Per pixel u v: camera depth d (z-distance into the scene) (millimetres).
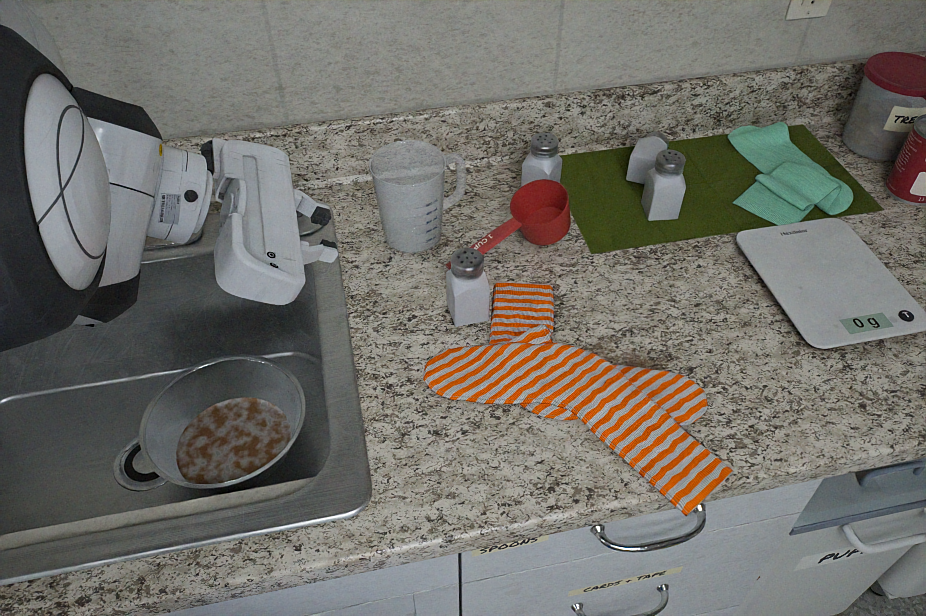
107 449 1074
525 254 1036
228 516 758
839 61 1209
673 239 1056
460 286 897
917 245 1048
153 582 714
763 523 975
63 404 1130
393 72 1064
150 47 967
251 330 1152
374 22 1006
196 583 713
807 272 984
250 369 1109
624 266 1019
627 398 843
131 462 1059
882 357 906
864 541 1210
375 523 756
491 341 915
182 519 757
